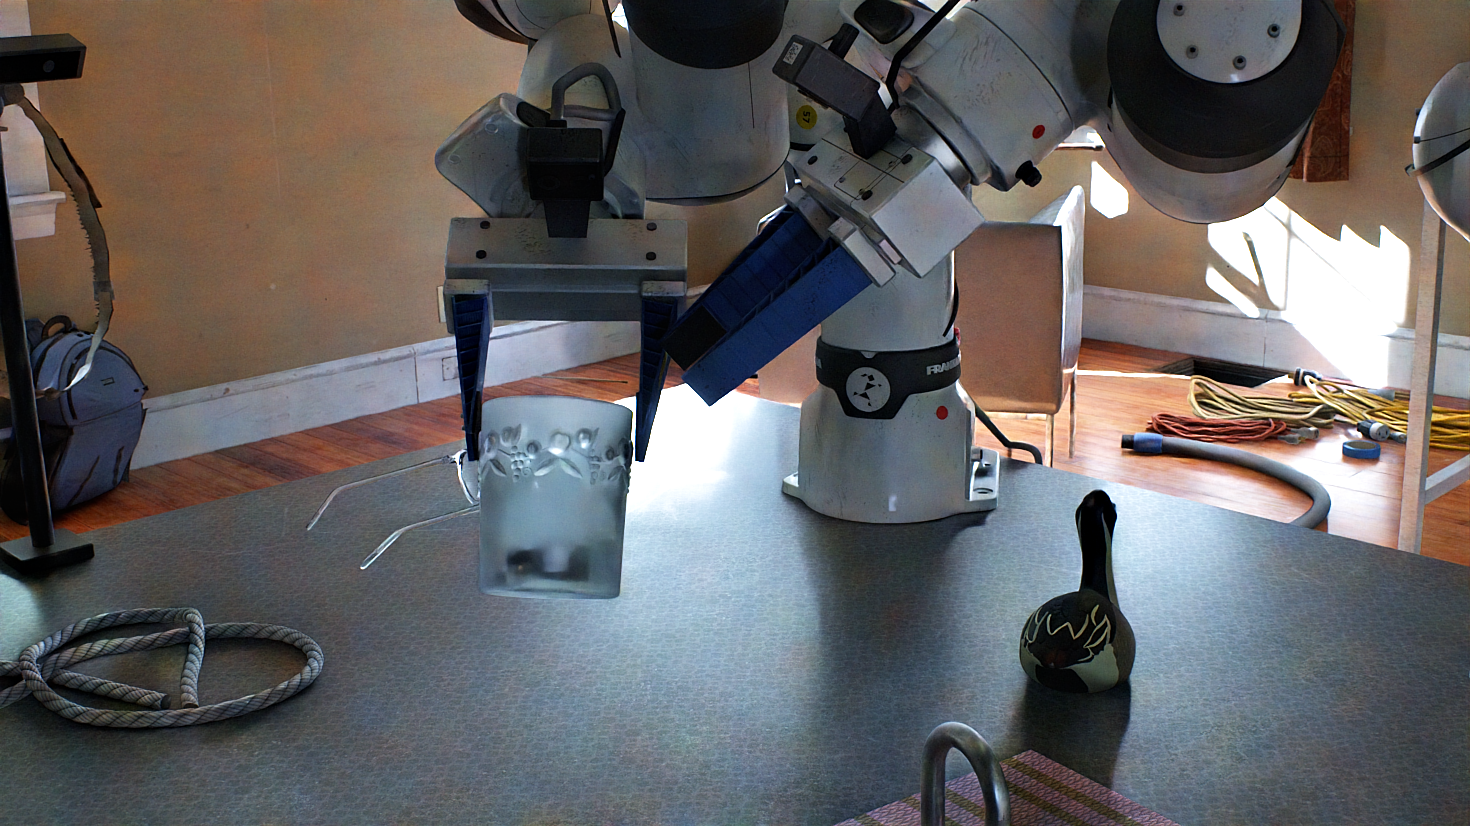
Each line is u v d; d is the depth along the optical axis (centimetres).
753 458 154.3
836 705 102.0
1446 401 484.9
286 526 138.5
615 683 106.0
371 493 146.9
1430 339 325.2
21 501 405.5
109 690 105.0
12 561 129.4
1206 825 86.2
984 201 603.3
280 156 471.2
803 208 89.2
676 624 115.4
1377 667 104.8
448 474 152.0
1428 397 328.8
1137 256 561.3
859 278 82.7
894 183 80.5
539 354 546.5
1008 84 82.2
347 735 99.6
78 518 412.3
